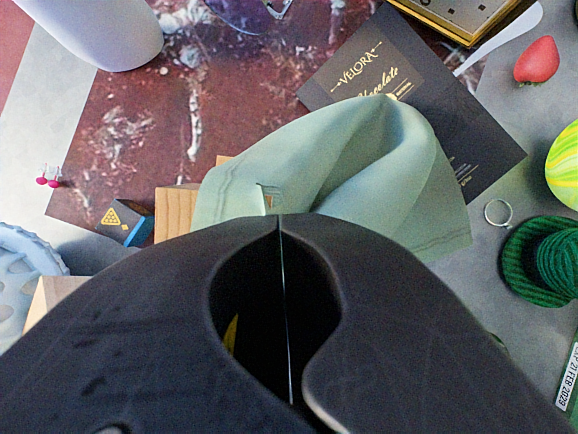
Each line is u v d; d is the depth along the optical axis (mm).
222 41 227
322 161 152
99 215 225
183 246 71
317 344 76
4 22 1023
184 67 226
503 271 223
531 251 213
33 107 226
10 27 1023
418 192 165
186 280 54
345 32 228
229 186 128
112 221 202
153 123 226
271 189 132
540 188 230
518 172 230
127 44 199
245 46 227
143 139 225
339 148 163
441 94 207
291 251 81
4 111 226
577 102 231
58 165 226
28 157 226
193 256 64
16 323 164
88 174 225
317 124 160
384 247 63
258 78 227
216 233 83
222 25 227
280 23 227
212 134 226
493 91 230
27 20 1024
